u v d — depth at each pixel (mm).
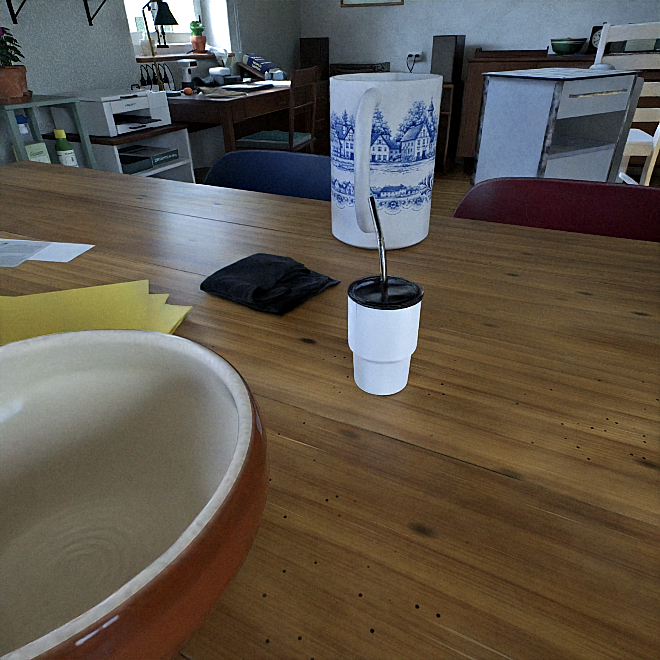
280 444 378
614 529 311
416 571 288
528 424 394
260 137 3177
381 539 306
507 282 619
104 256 710
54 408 327
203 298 592
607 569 289
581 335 509
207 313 560
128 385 334
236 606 272
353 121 633
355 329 400
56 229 812
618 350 484
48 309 549
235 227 813
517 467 355
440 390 433
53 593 267
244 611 270
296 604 272
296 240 758
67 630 156
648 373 452
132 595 166
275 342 505
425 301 578
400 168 650
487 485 342
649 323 528
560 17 3787
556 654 250
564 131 2323
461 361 471
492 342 499
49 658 152
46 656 152
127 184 1058
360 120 573
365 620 265
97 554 286
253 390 436
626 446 373
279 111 3509
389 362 403
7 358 301
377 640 256
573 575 286
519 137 2053
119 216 869
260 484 225
